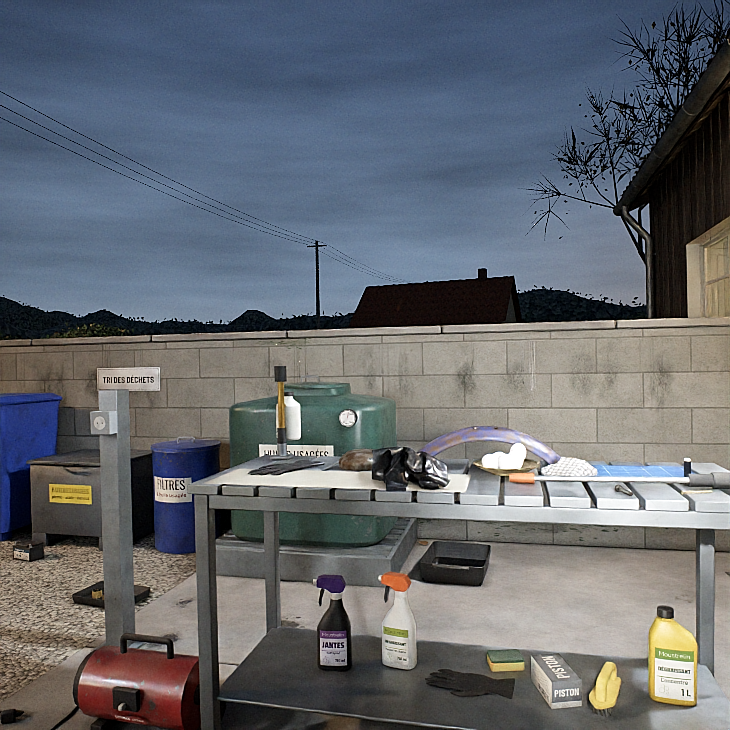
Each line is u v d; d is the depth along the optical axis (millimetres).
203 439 3815
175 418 4038
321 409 3019
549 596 2715
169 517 3434
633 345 3354
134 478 3683
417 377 3646
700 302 5340
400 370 3670
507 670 1665
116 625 2254
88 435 4203
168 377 4047
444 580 2898
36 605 2703
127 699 1666
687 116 4115
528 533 3500
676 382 3303
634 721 1415
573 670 1528
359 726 1765
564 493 1359
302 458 1935
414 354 3649
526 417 3496
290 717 1817
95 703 1712
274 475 1645
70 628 2460
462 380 3580
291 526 3061
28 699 1923
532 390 3487
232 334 3919
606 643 2249
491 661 1669
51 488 3583
